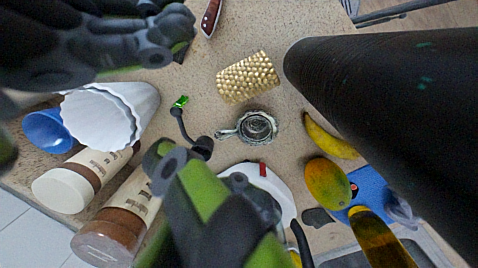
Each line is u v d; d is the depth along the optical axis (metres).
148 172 0.053
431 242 0.287
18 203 0.181
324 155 0.244
